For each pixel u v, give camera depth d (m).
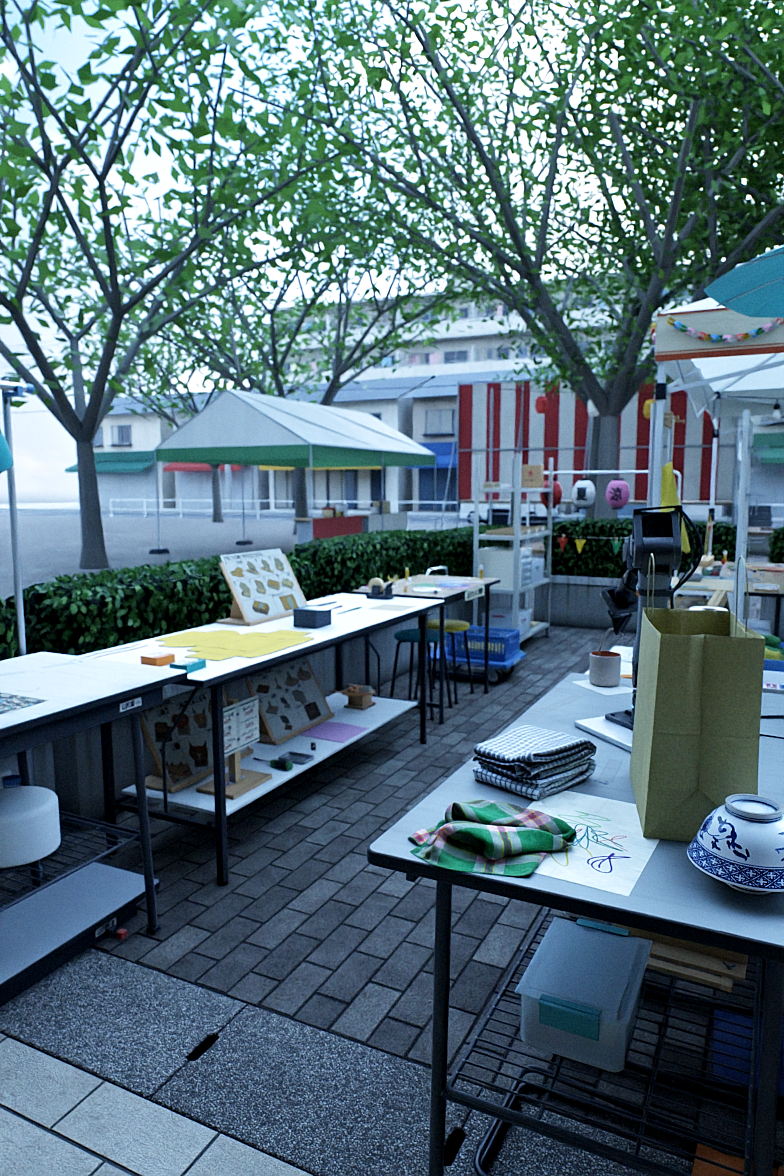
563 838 1.104
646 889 0.999
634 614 6.786
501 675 5.000
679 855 1.091
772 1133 1.036
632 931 1.637
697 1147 1.457
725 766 1.101
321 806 3.093
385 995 1.936
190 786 2.726
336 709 3.673
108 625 2.978
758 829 0.963
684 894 0.987
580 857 1.084
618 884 1.011
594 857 1.084
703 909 0.952
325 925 2.246
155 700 2.124
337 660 4.004
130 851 2.704
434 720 4.226
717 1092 1.596
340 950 2.124
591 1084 1.649
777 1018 1.022
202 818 2.974
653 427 3.641
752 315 2.884
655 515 1.570
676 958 1.557
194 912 2.314
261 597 3.279
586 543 6.956
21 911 2.175
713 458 6.083
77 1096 1.615
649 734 1.152
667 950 1.584
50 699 1.900
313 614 3.065
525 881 1.020
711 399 5.641
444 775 3.418
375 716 3.560
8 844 1.959
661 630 1.351
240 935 2.196
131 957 2.094
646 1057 1.725
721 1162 1.429
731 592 3.753
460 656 5.079
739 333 3.235
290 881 2.497
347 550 4.653
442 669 4.117
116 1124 1.543
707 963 1.540
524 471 6.350
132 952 2.116
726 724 1.099
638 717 1.299
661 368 3.399
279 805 3.096
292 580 3.520
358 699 3.679
